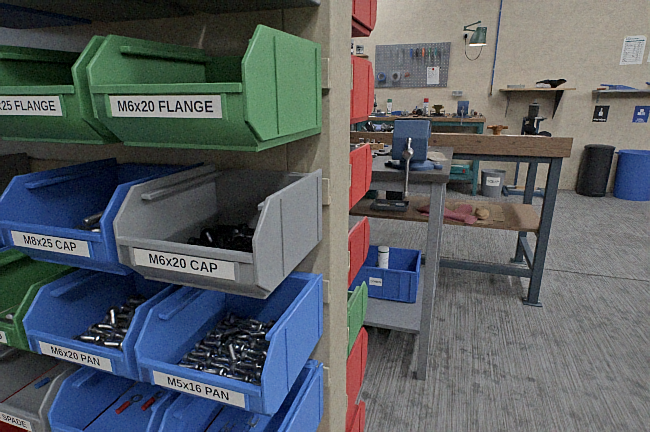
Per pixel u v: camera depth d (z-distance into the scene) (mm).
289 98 243
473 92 5014
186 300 312
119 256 255
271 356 252
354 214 2542
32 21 344
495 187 4562
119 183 383
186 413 338
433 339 1966
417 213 2519
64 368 453
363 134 2297
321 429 408
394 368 1761
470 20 4803
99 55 226
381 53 5218
